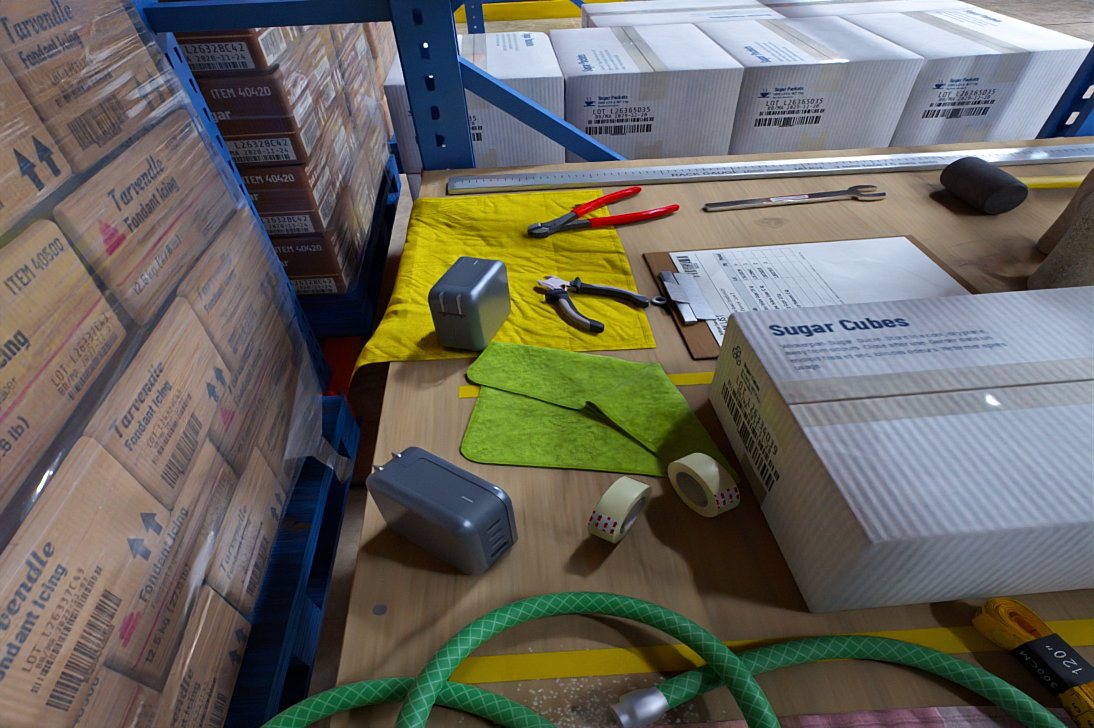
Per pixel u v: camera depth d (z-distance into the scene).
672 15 1.484
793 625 0.417
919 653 0.385
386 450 0.554
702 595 0.437
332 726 0.379
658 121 1.205
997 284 0.719
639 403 0.577
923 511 0.350
